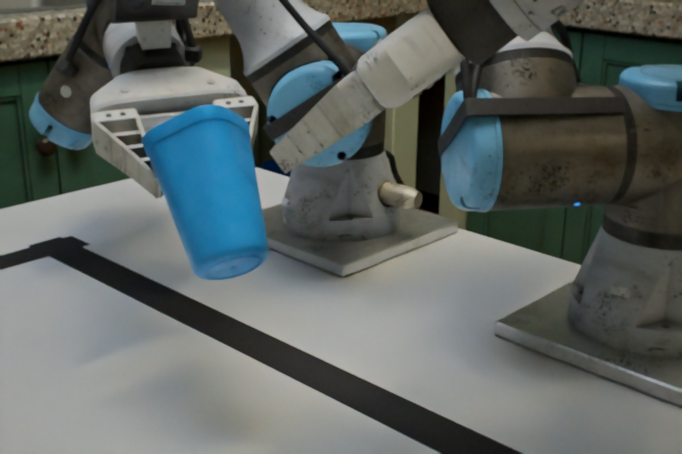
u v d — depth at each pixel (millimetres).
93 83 792
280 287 840
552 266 894
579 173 642
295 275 867
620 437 609
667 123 649
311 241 915
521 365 702
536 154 631
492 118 629
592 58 2045
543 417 632
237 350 721
